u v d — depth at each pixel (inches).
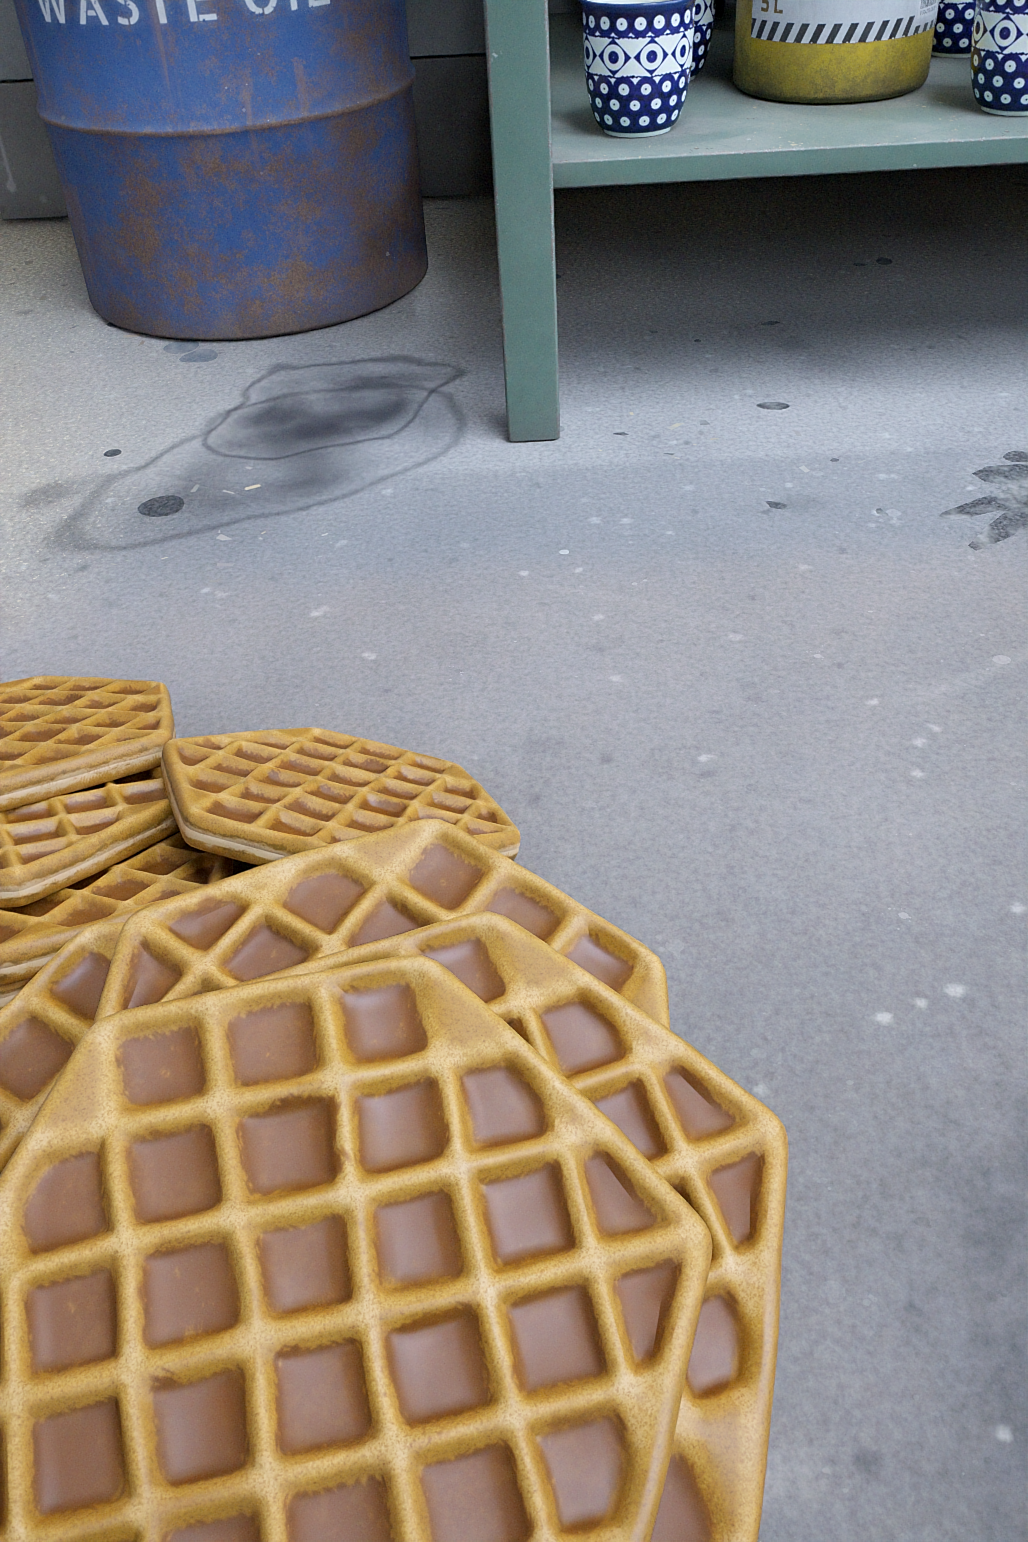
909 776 28.79
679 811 28.26
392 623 34.83
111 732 27.02
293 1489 10.94
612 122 39.34
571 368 47.93
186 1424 11.32
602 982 14.39
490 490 40.61
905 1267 19.78
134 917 15.41
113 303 52.60
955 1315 19.15
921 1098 22.15
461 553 37.60
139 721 27.83
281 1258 12.10
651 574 36.13
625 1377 11.49
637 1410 11.38
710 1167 13.36
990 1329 18.96
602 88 38.71
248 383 48.39
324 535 38.87
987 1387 18.31
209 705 32.29
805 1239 20.22
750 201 63.08
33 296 57.46
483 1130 12.86
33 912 23.02
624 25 37.24
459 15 59.86
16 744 26.63
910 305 51.16
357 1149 12.57
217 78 45.65
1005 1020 23.36
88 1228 12.18
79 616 35.94
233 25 44.79
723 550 36.96
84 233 51.64
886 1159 21.26
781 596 34.89
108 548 38.92
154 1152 12.60
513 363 41.40
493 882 16.06
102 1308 11.81
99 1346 11.65
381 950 14.44
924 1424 17.96
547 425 42.73
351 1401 11.48
